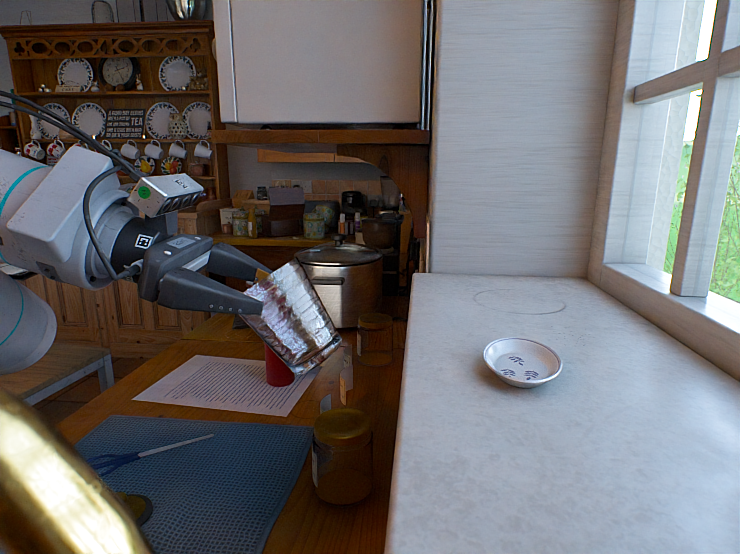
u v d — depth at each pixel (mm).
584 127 654
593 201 676
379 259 1219
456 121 670
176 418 773
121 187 3406
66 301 3108
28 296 486
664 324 474
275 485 607
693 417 304
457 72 654
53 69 3277
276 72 789
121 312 3088
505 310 532
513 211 691
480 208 695
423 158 835
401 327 1224
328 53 773
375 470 643
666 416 305
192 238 468
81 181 386
